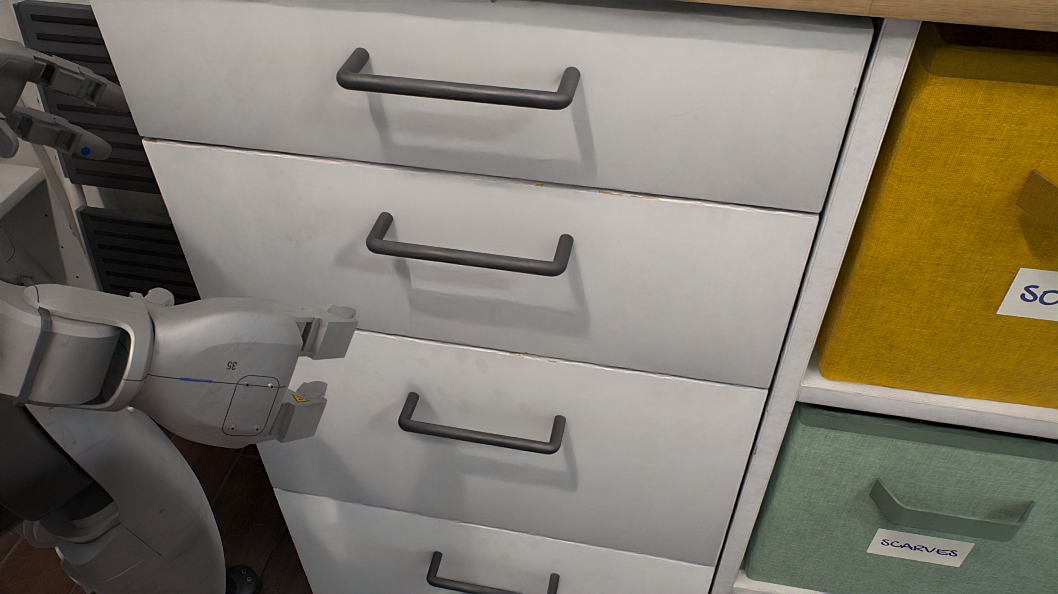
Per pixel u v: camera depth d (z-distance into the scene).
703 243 0.532
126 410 0.547
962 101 0.443
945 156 0.466
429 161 0.532
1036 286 0.513
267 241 0.612
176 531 0.609
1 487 0.487
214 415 0.451
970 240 0.500
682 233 0.530
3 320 0.369
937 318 0.545
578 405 0.667
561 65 0.468
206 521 0.637
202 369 0.436
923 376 0.582
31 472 0.495
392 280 0.613
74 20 0.948
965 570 0.728
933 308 0.540
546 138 0.503
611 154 0.501
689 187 0.505
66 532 0.564
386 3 0.464
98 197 1.241
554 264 0.527
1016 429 0.586
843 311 0.560
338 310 0.533
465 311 0.620
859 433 0.634
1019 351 0.551
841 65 0.435
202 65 0.518
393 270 0.606
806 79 0.444
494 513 0.803
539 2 0.446
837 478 0.677
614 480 0.726
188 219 0.614
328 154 0.545
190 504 0.609
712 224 0.520
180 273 1.126
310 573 0.977
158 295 0.506
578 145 0.501
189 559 0.641
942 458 0.636
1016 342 0.546
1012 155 0.458
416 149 0.528
